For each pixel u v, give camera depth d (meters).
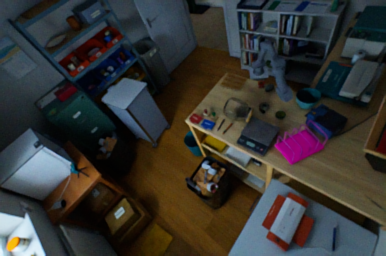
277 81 1.436
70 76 2.370
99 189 2.208
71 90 2.312
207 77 3.459
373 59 1.532
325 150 1.305
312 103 1.421
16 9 2.077
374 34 1.527
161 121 2.804
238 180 2.247
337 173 1.205
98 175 1.895
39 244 1.379
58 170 1.906
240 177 2.121
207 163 1.945
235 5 2.841
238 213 2.047
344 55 1.698
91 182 1.869
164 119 2.849
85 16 2.279
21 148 1.797
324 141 1.341
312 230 1.204
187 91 3.390
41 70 2.436
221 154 1.946
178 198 2.321
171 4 3.277
